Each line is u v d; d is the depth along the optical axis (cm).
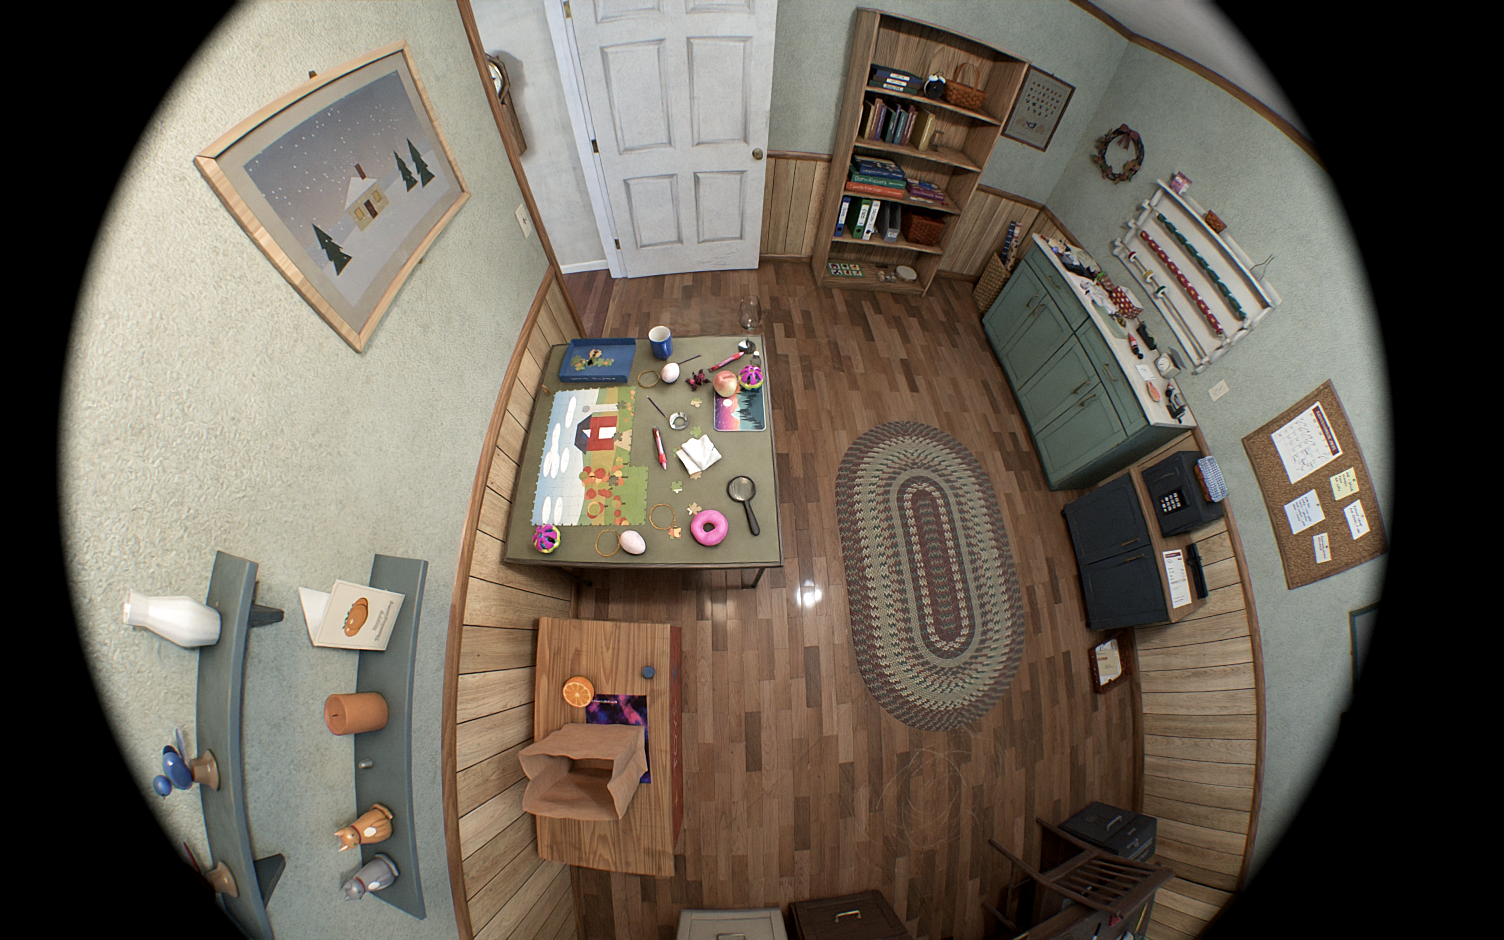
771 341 230.4
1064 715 129.9
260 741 21.3
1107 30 64.1
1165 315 115.3
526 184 103.0
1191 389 107.3
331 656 40.2
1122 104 92.4
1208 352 92.5
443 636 72.6
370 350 53.7
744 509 107.1
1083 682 136.1
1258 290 56.6
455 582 80.2
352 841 24.4
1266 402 63.7
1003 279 216.0
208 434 22.1
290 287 33.1
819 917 86.4
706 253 246.2
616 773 70.3
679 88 141.4
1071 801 107.1
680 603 163.8
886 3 99.0
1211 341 89.6
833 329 236.3
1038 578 163.9
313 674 35.4
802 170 198.8
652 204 206.1
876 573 168.7
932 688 143.9
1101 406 138.0
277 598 31.9
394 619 49.7
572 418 120.1
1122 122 99.0
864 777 128.2
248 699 22.0
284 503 35.5
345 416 48.8
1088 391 145.7
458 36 48.4
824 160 190.6
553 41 108.9
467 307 85.0
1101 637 145.6
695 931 85.1
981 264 251.7
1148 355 122.7
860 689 146.1
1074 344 151.6
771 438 117.2
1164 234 101.8
